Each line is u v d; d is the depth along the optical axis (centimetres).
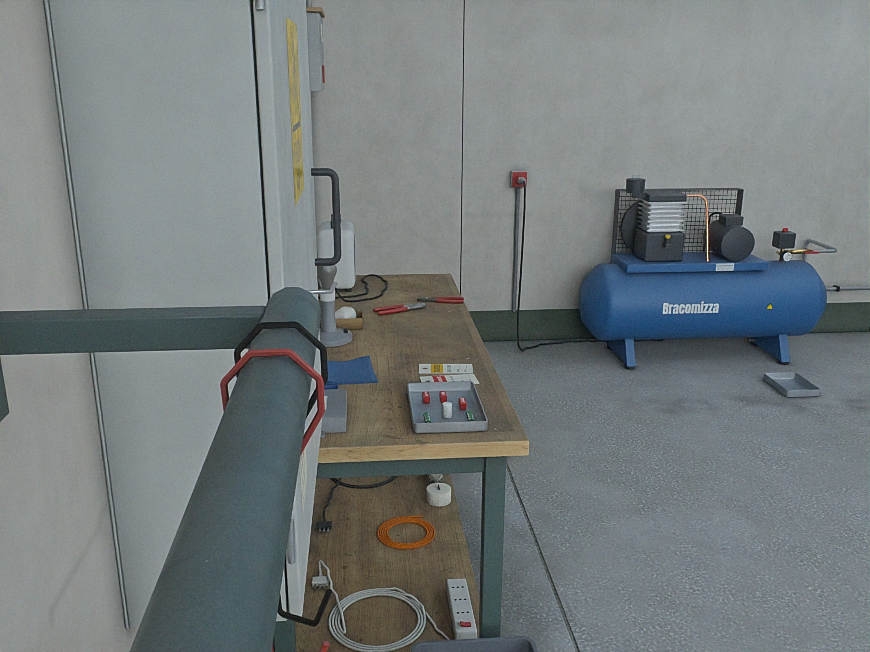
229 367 78.5
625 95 465.9
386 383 201.6
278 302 53.7
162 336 53.3
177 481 81.6
